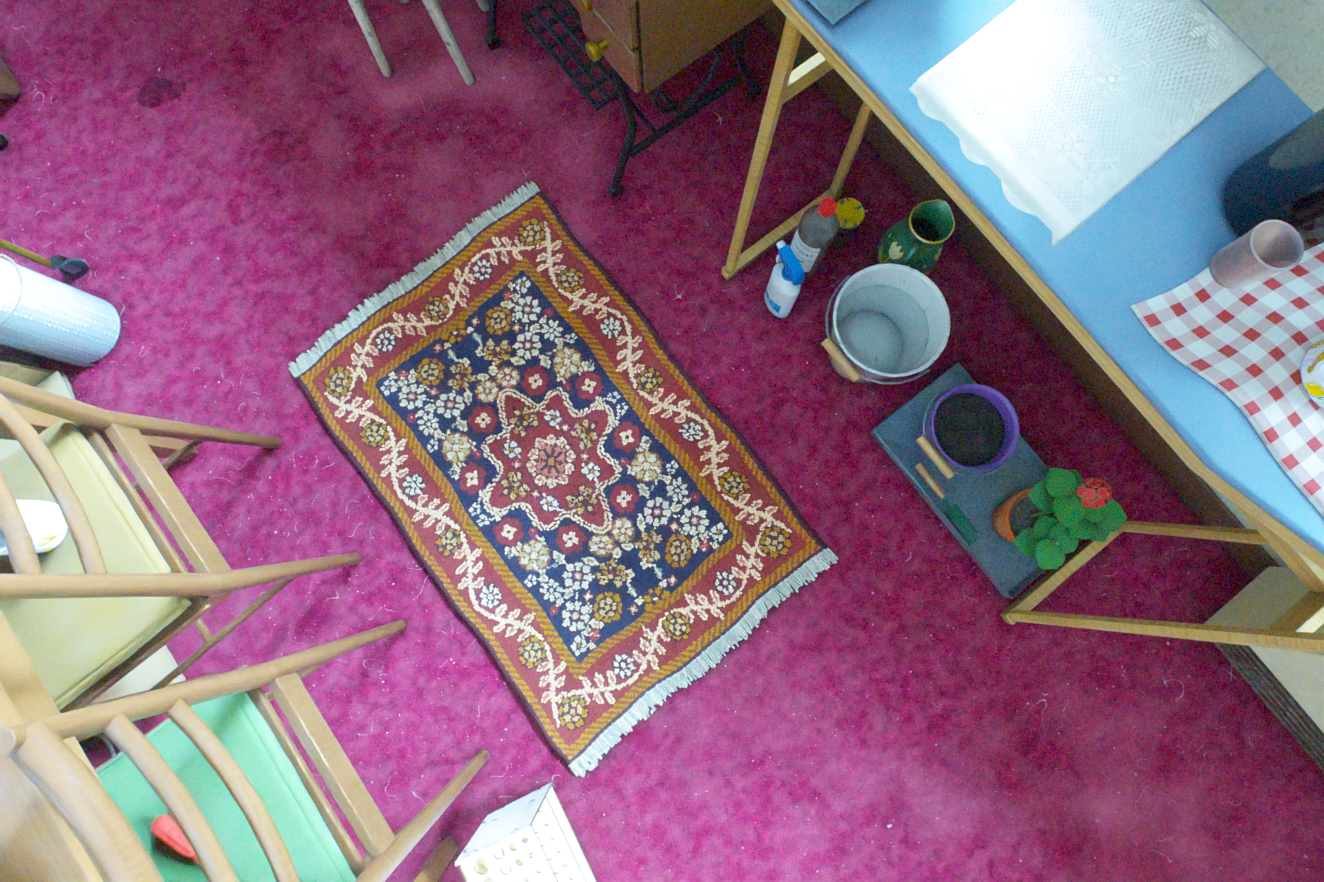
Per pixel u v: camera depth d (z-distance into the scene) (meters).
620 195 1.594
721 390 1.520
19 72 1.669
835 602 1.448
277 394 1.533
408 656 1.443
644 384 1.516
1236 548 1.422
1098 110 0.682
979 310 1.540
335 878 0.938
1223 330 0.645
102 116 1.646
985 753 1.397
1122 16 0.683
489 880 1.249
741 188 1.592
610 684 1.423
